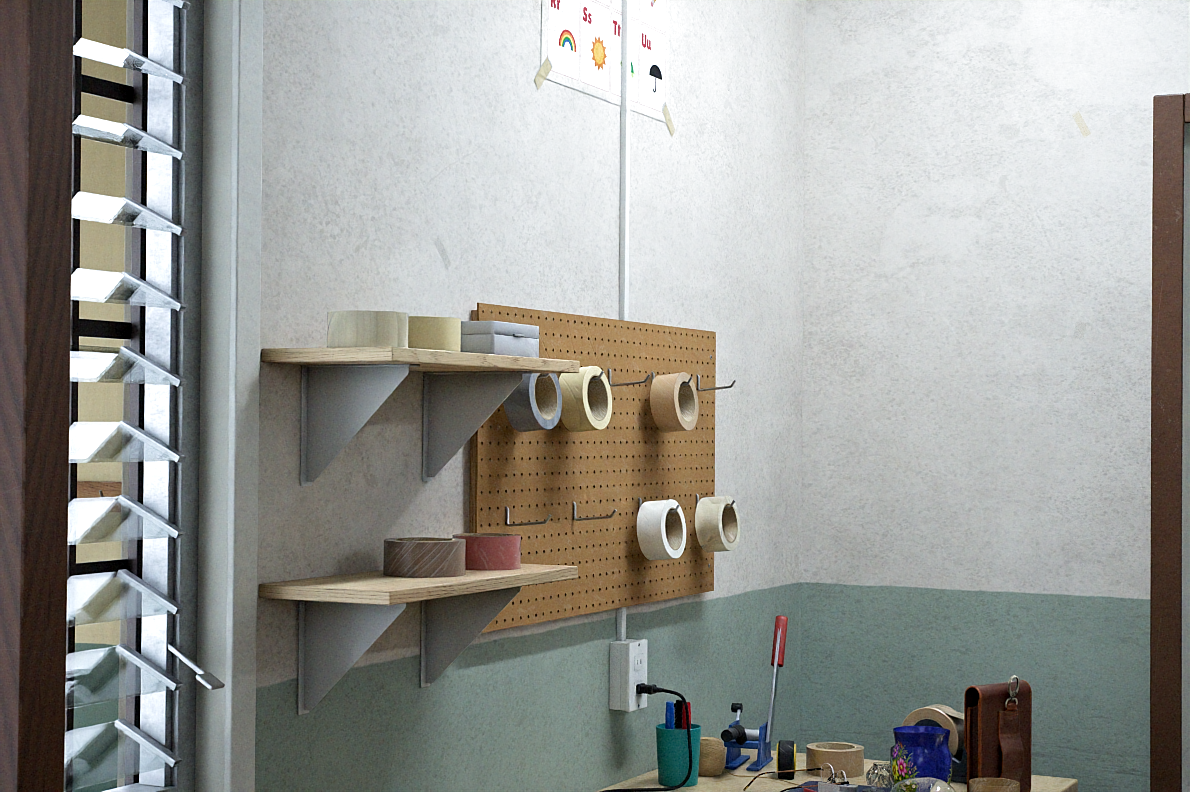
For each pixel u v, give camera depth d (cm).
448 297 284.0
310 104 252.7
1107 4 387.4
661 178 350.8
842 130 412.6
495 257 296.4
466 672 288.8
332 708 257.5
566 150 317.4
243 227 238.0
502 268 298.4
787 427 407.9
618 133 334.8
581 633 322.6
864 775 343.6
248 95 238.9
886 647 406.3
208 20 239.9
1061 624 389.5
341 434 249.0
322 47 255.2
